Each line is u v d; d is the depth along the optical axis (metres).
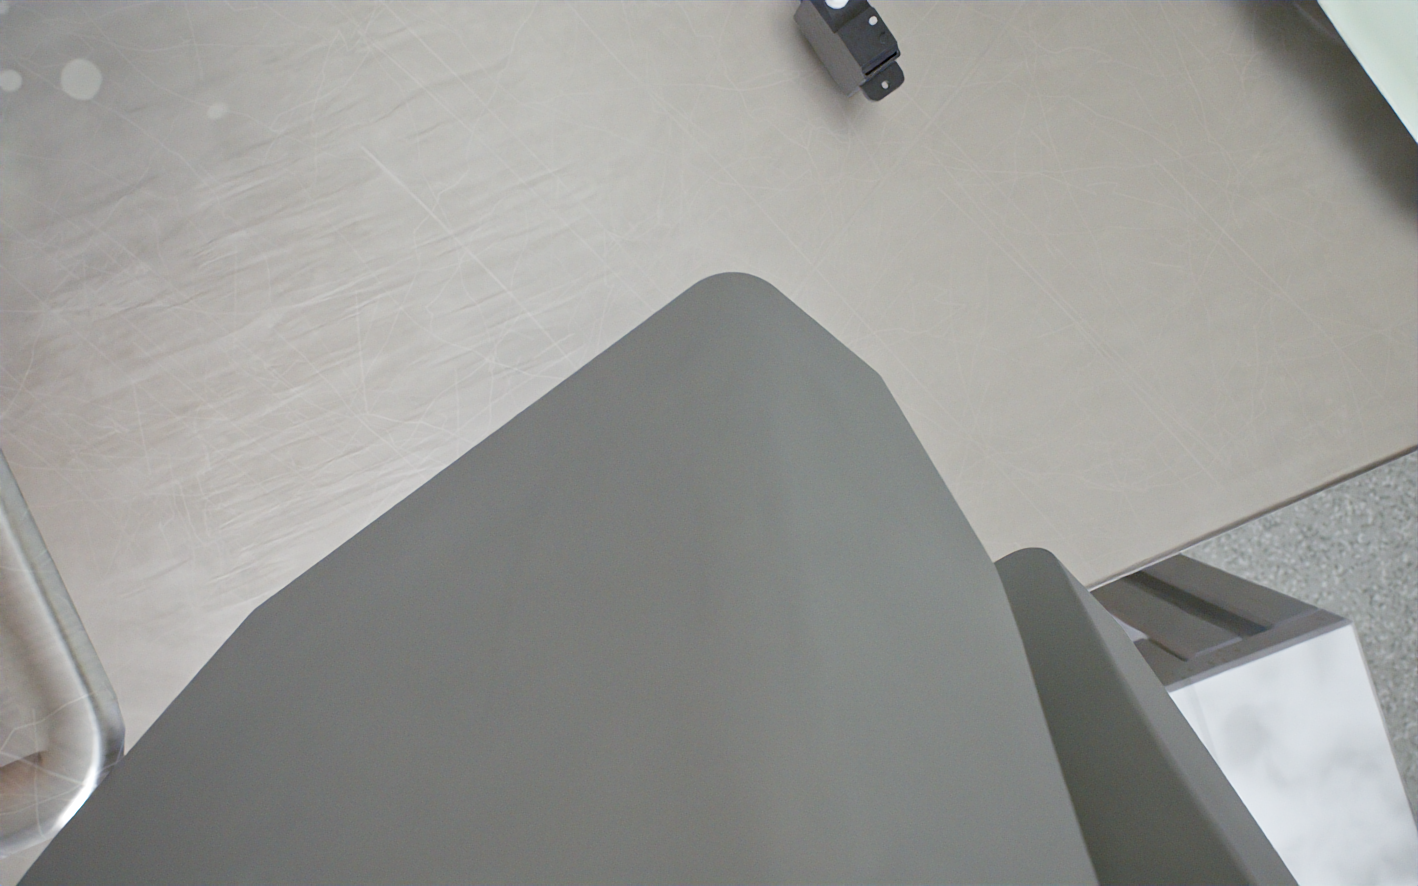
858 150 0.306
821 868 0.053
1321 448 0.318
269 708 0.095
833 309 0.308
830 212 0.306
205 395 0.299
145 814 0.097
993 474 0.313
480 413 0.304
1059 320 0.311
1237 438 0.316
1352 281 0.315
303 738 0.086
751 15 0.302
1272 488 0.317
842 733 0.059
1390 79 0.295
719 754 0.058
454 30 0.298
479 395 0.304
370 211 0.299
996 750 0.072
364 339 0.301
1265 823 0.394
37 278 0.295
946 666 0.074
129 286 0.297
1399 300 0.316
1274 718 0.392
